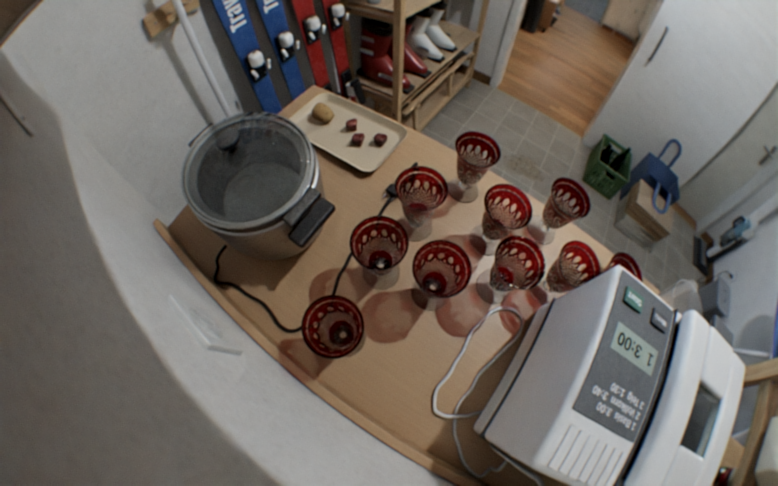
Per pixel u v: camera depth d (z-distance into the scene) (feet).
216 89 2.411
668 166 4.785
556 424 0.797
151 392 0.414
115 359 0.387
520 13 5.033
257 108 3.389
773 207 2.702
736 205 3.887
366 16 3.262
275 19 2.517
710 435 0.589
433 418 1.542
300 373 1.488
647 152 5.168
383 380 1.633
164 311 0.828
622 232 5.358
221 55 2.450
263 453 0.547
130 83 1.728
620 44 9.603
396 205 2.096
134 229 1.277
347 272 1.897
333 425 1.141
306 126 2.399
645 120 4.668
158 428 0.342
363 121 2.417
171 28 1.753
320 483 0.579
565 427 0.777
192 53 2.135
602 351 0.873
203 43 2.167
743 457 0.424
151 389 0.422
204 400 0.569
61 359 0.236
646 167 4.791
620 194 5.727
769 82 1.508
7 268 0.194
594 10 11.414
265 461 0.519
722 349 0.724
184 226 2.020
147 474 0.229
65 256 0.438
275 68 3.221
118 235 0.957
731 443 1.130
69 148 0.968
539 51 8.137
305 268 1.903
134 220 1.424
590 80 7.677
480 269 1.913
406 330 1.755
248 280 1.861
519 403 1.157
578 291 1.286
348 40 3.832
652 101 4.225
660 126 4.464
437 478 1.221
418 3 3.225
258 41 2.732
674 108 3.906
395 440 1.353
